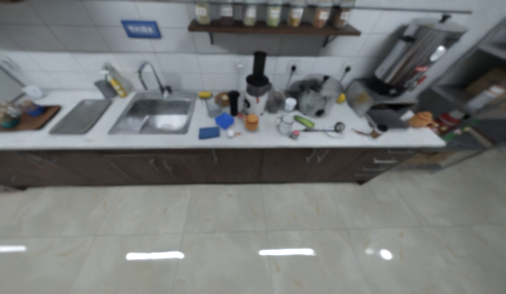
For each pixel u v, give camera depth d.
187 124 1.063
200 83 1.256
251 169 1.336
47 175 1.315
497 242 1.433
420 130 1.103
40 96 1.187
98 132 0.998
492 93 1.039
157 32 0.950
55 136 0.967
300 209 1.562
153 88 1.280
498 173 1.907
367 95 1.098
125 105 1.174
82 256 1.274
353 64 1.153
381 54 1.108
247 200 1.602
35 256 1.265
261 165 1.281
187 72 1.178
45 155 1.067
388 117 1.141
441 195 1.703
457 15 0.932
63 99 1.198
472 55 1.137
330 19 0.933
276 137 1.017
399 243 1.403
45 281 1.173
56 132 0.982
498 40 1.058
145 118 1.325
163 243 1.347
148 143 0.954
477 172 1.906
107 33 0.958
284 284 1.205
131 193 1.610
